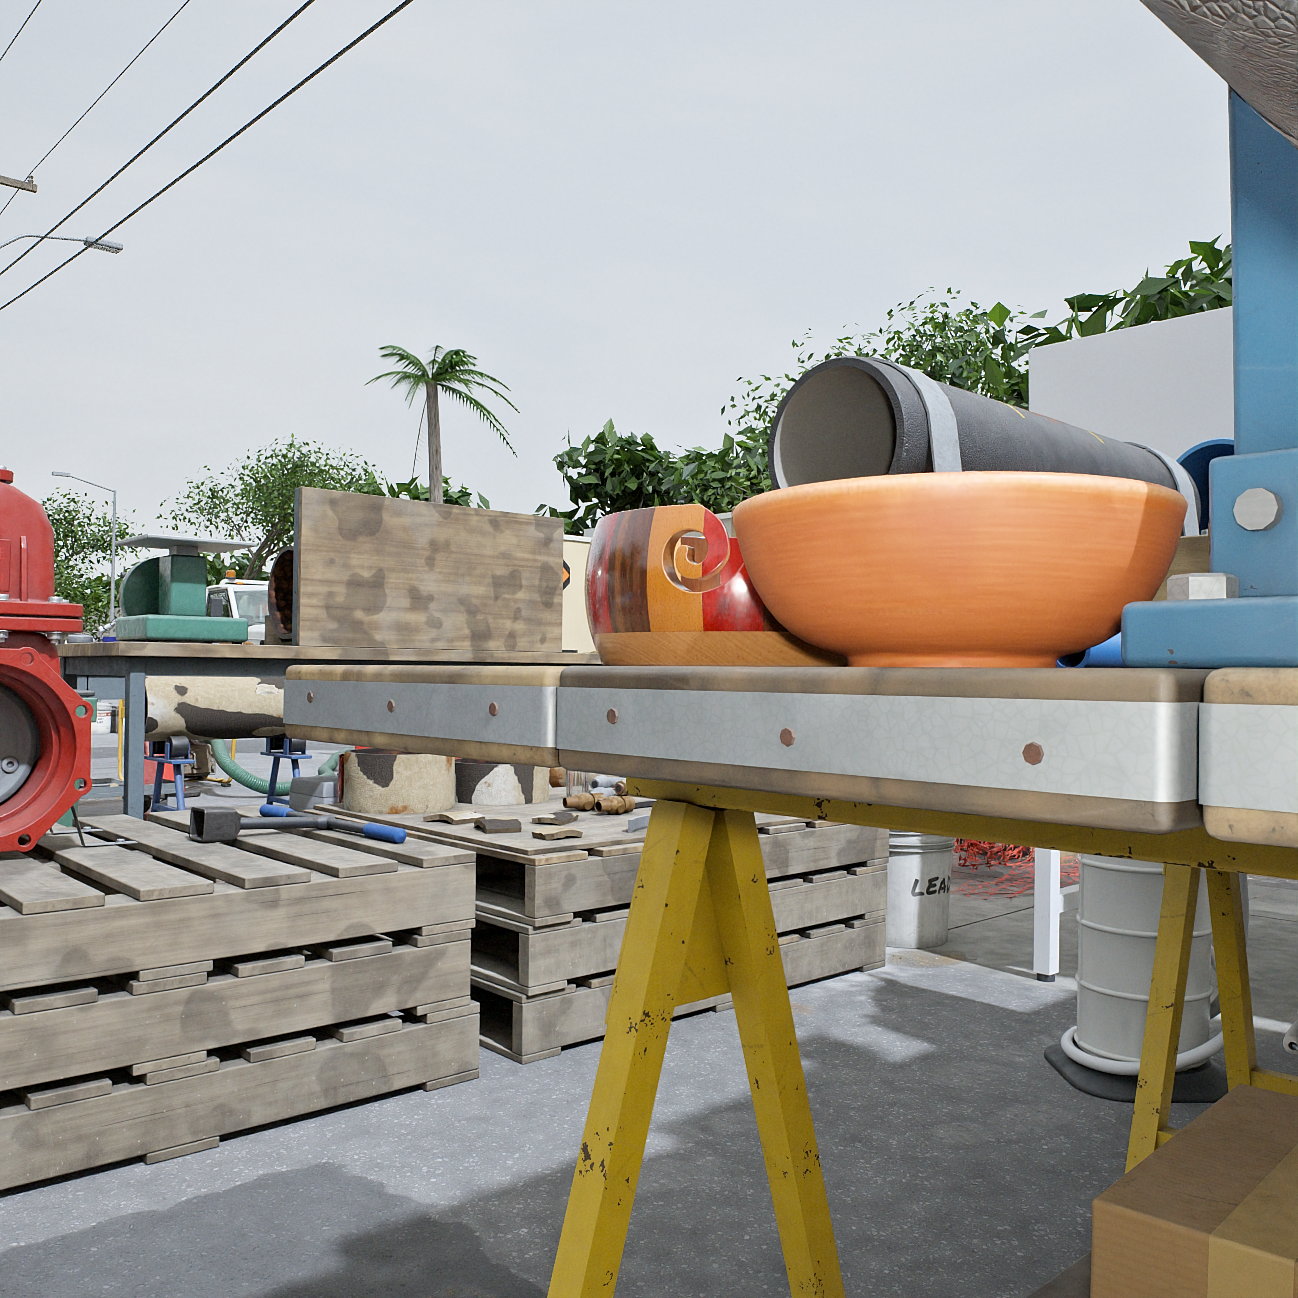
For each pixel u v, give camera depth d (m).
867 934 3.069
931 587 0.420
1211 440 1.194
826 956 2.954
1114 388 2.843
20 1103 1.711
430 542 3.427
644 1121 0.765
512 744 0.513
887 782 0.363
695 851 0.799
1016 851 4.659
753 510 0.466
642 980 0.772
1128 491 0.413
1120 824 0.307
